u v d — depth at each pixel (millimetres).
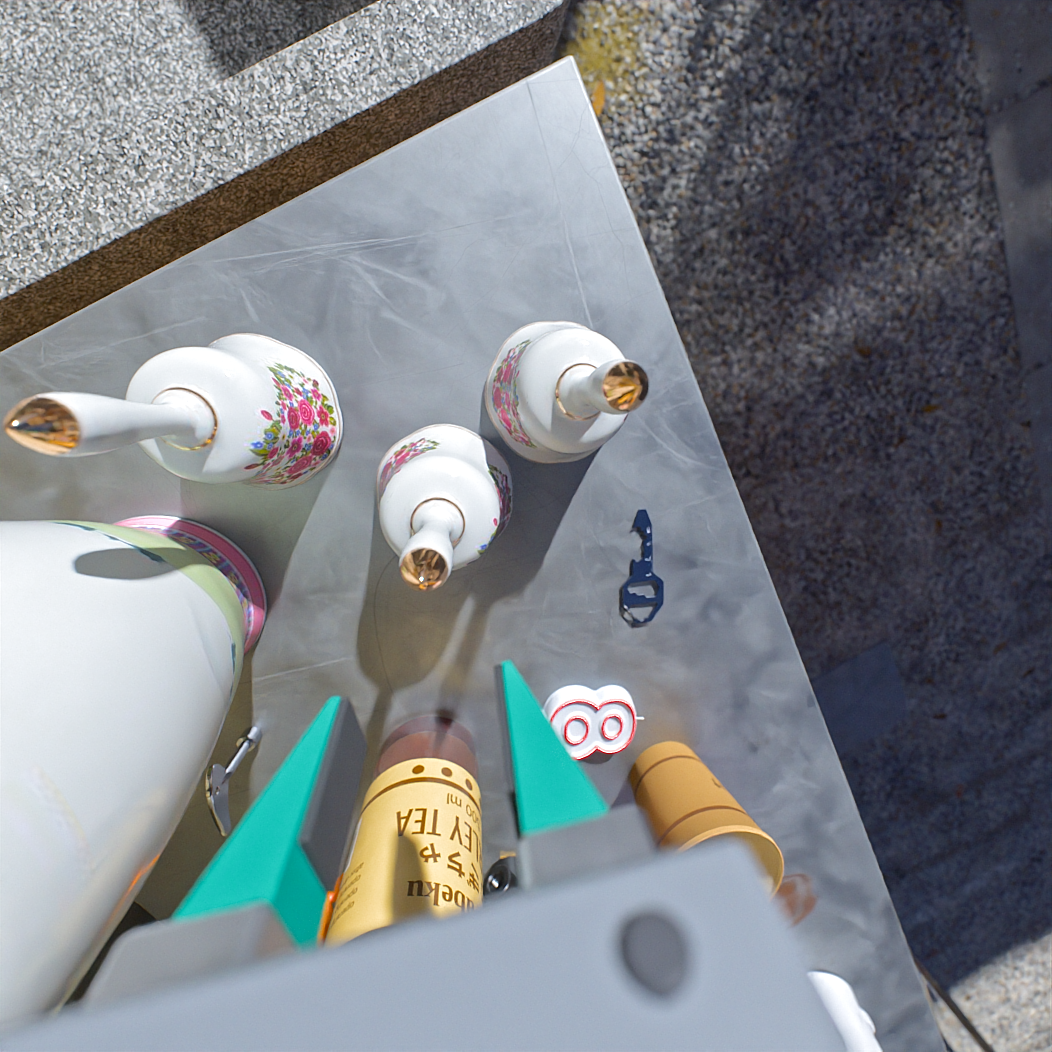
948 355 1230
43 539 148
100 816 113
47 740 106
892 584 1391
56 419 112
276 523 250
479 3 254
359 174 216
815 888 393
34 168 364
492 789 316
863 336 1192
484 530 203
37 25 344
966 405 1275
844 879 396
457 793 239
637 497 278
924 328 1194
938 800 1665
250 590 246
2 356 213
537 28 267
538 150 225
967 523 1377
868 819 1632
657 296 250
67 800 106
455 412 250
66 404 115
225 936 61
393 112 273
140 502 237
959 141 1089
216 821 238
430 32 254
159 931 62
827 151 1050
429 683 289
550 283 241
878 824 1654
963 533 1377
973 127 1090
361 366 237
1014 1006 2111
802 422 1208
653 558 290
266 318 225
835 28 992
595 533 280
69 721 112
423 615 276
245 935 61
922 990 457
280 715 279
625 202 236
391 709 289
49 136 361
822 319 1153
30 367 216
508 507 253
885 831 1668
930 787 1646
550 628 292
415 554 136
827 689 1448
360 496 253
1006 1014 2123
